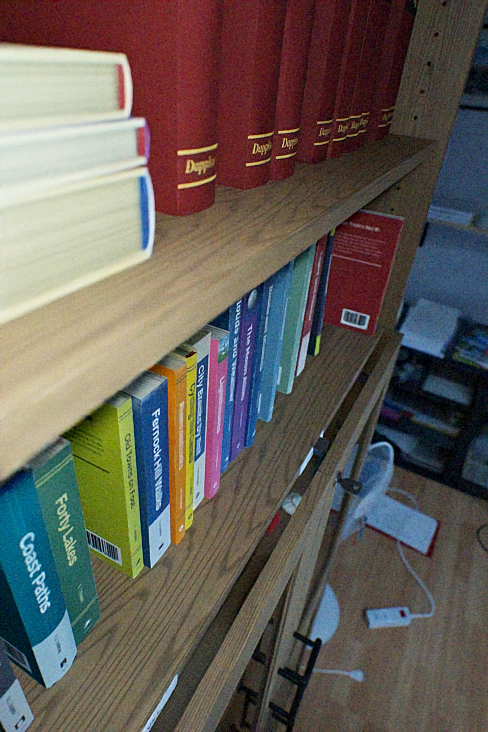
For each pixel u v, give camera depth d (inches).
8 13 10.46
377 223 27.62
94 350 5.98
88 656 13.84
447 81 24.63
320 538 26.20
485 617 73.96
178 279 7.98
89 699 12.94
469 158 84.31
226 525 18.00
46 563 10.95
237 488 19.56
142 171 7.77
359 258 29.11
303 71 13.74
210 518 18.21
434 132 25.97
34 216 6.43
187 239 9.66
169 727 23.68
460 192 87.47
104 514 14.74
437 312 93.71
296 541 18.20
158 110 9.85
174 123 9.81
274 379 21.82
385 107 23.29
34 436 5.28
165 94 9.61
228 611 28.79
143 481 13.89
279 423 23.20
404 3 20.86
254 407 20.36
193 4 8.88
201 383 15.29
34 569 10.56
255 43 11.52
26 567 10.30
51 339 6.12
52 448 10.47
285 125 13.97
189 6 8.83
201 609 15.24
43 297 6.87
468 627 72.42
